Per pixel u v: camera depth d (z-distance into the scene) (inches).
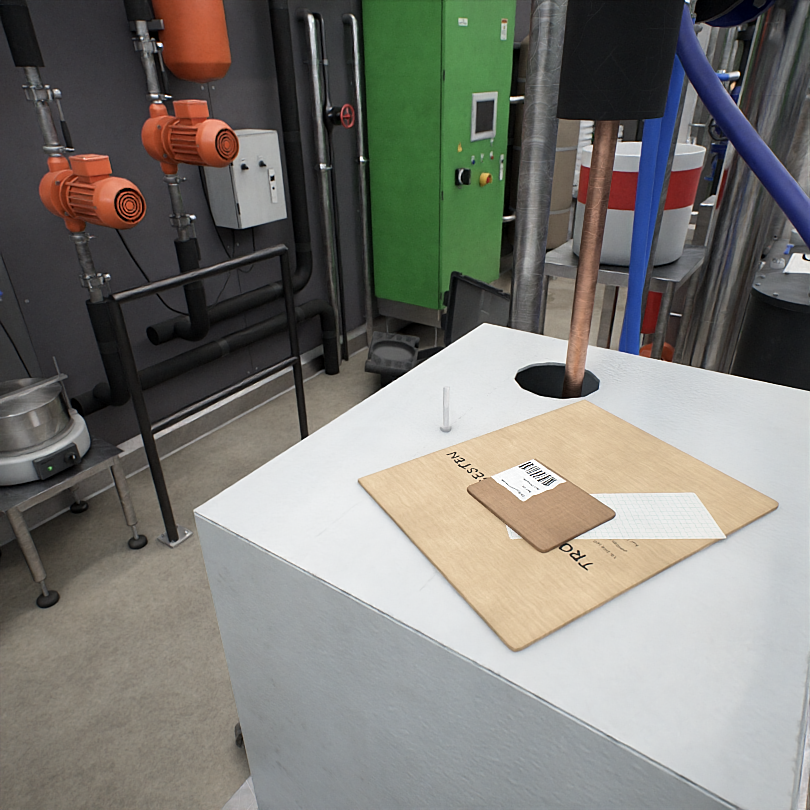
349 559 18.15
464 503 20.17
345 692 19.31
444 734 17.00
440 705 16.54
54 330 98.03
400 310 160.62
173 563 93.67
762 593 16.80
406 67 132.17
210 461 118.09
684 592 16.85
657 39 20.16
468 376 28.89
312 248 141.30
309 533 19.21
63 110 91.16
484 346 32.01
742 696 14.11
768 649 15.22
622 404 26.23
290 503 20.56
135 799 63.78
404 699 17.47
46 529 101.40
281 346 141.19
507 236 214.27
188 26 91.67
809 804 62.58
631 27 19.91
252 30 113.84
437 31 125.33
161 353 115.21
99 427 108.77
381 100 138.69
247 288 128.32
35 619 84.82
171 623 83.52
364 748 20.07
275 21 111.89
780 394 26.78
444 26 124.18
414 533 18.90
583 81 21.15
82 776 66.00
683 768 12.71
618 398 26.71
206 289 119.84
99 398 99.55
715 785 12.42
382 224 152.21
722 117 29.50
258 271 129.61
